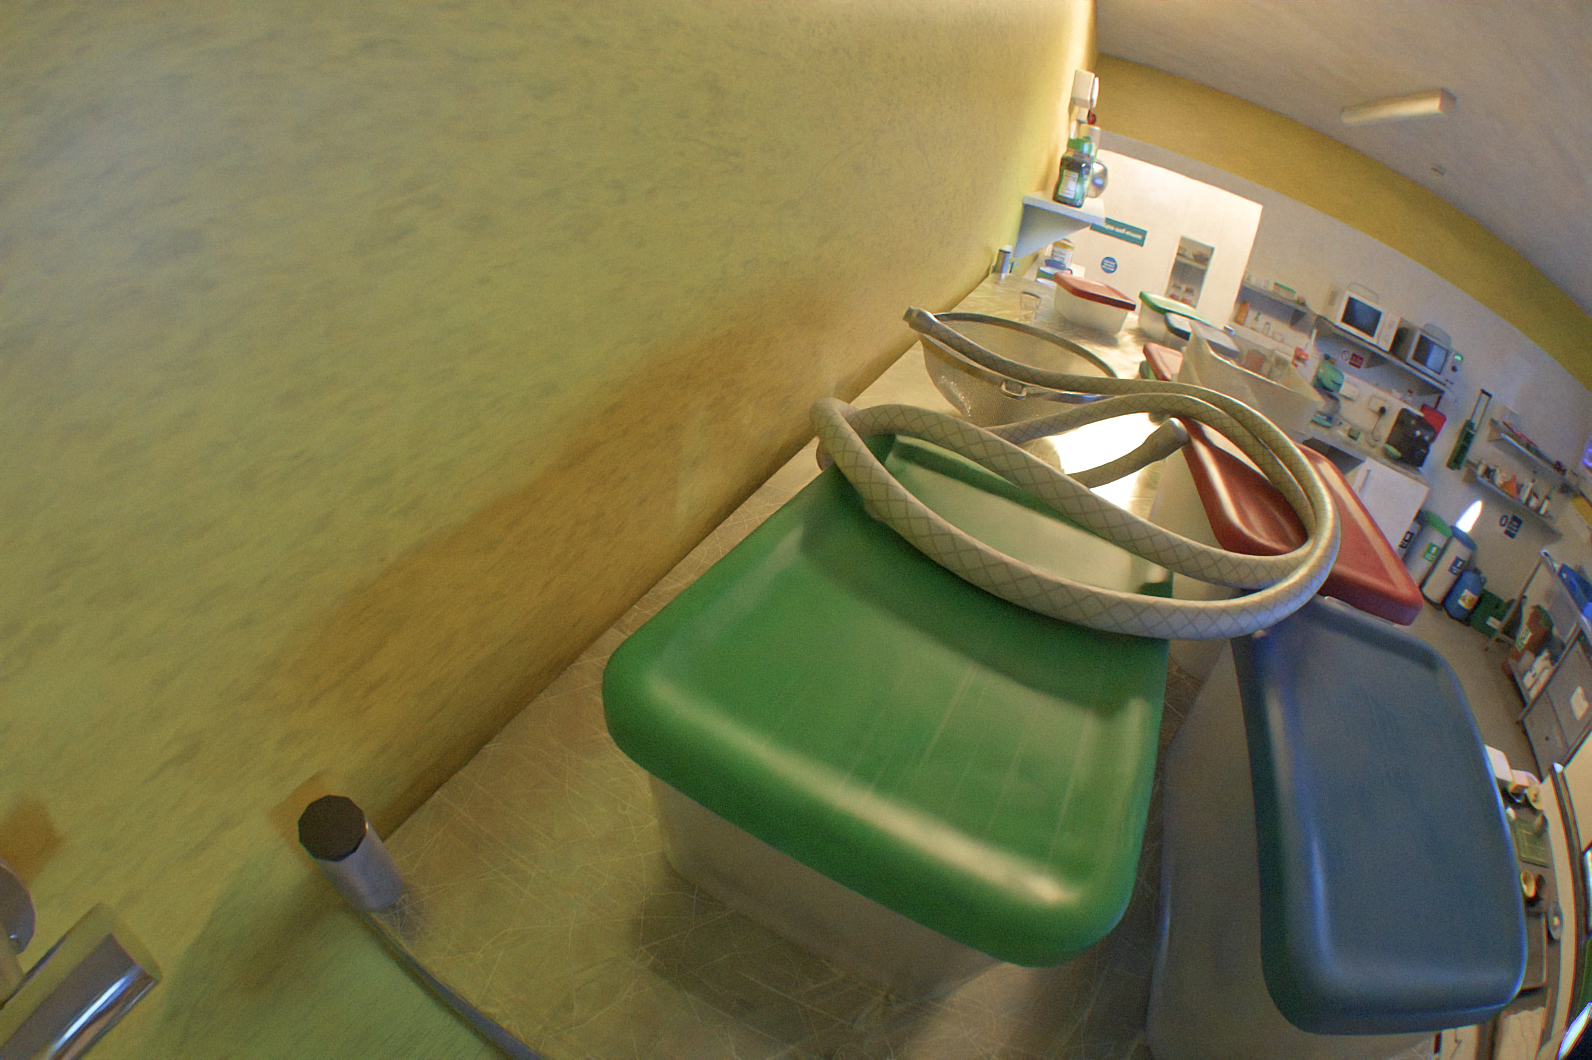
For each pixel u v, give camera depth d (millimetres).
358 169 134
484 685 259
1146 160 3513
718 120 266
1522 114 736
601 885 210
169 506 117
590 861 218
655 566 369
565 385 246
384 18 118
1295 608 204
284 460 146
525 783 241
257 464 138
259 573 147
